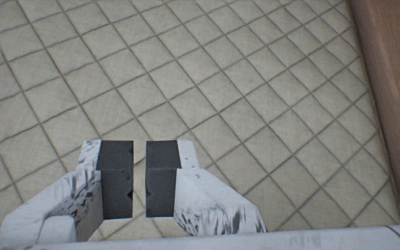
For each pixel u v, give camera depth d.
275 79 0.485
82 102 0.402
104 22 0.475
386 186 0.426
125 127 0.395
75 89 0.408
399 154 0.453
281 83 0.482
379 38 0.544
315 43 0.544
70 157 0.363
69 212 0.079
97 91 0.413
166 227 0.344
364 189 0.417
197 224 0.090
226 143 0.410
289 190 0.395
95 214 0.091
